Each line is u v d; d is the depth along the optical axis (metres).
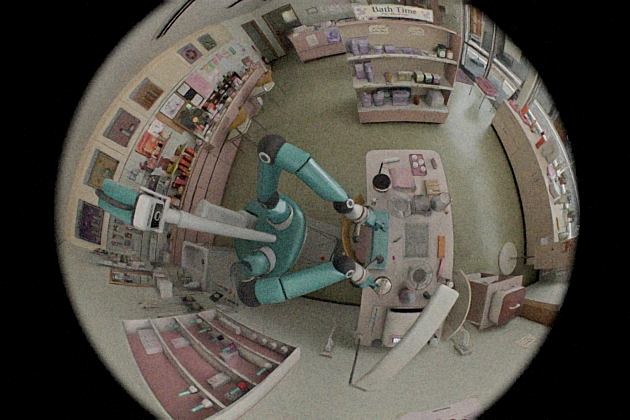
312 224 1.540
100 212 0.538
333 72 2.445
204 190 2.014
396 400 0.197
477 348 0.272
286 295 0.354
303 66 2.975
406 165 0.800
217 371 0.283
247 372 0.336
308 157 0.397
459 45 0.376
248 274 0.440
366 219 0.526
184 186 1.711
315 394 0.280
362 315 0.679
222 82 2.062
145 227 0.200
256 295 0.351
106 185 0.124
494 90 0.722
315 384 0.336
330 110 2.101
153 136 1.224
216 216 0.654
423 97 1.332
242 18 1.630
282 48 3.508
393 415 0.130
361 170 1.677
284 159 0.389
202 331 0.451
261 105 2.855
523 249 0.670
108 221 0.655
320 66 2.704
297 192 1.887
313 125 2.118
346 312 1.107
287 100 2.584
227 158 2.404
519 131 0.538
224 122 1.998
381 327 0.625
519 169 0.725
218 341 0.474
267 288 0.355
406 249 0.746
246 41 2.255
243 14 1.538
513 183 0.883
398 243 0.719
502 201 0.952
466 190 1.190
